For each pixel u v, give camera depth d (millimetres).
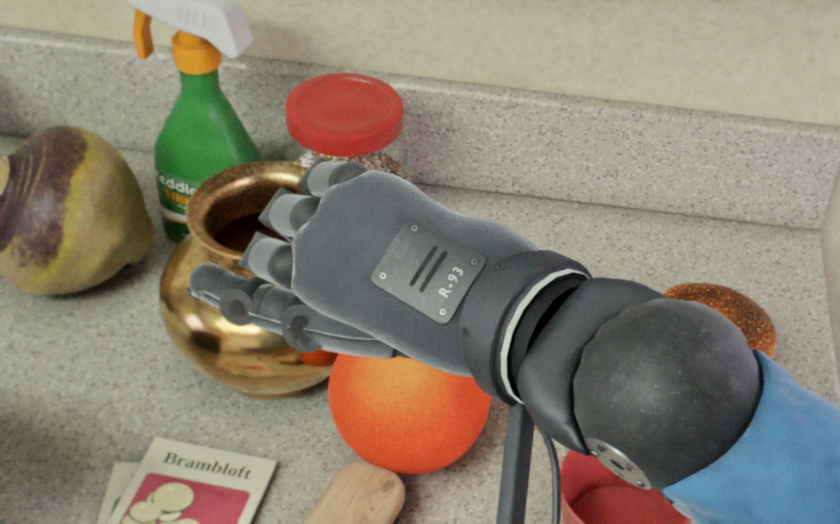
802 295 1046
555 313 515
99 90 1061
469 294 527
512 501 518
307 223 559
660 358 466
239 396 908
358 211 555
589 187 1094
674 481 476
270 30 1038
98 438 869
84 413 884
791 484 458
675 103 1058
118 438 871
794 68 1030
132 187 945
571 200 1104
